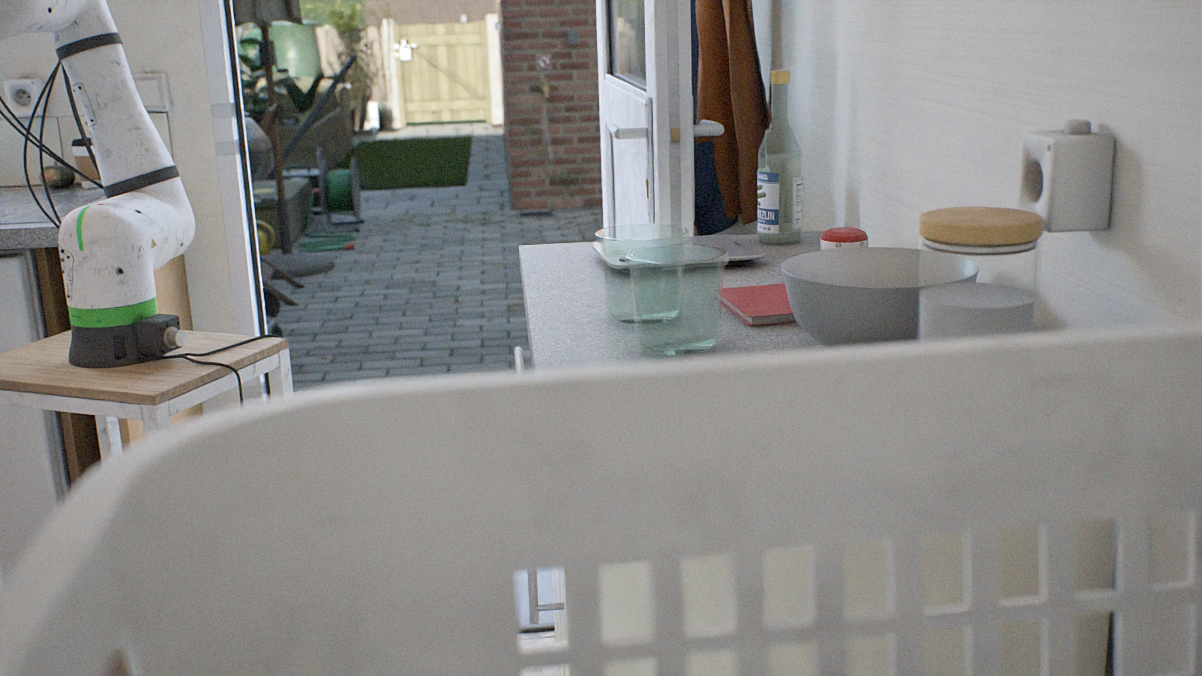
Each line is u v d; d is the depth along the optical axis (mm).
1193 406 534
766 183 1859
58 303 2440
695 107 2640
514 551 502
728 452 509
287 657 470
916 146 1551
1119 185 1049
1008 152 1273
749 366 507
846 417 514
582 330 1436
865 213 1784
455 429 493
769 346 1344
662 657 515
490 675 506
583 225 7329
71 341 2044
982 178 1346
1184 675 549
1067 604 536
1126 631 541
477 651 504
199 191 2890
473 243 6883
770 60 2338
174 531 427
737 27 2291
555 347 1369
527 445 498
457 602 501
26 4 1901
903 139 1600
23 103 2770
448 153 10675
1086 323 1123
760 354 522
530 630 2604
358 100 13115
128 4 2772
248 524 460
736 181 2432
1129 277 1041
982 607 531
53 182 2754
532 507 501
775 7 2274
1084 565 1062
